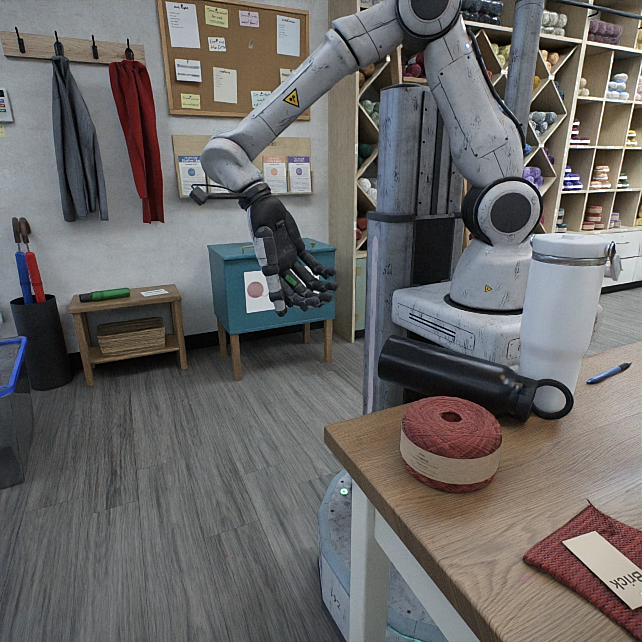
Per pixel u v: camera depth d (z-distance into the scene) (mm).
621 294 3955
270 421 1989
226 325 2307
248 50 2423
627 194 3846
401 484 483
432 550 399
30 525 1411
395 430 584
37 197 2223
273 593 1177
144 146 2321
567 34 3049
